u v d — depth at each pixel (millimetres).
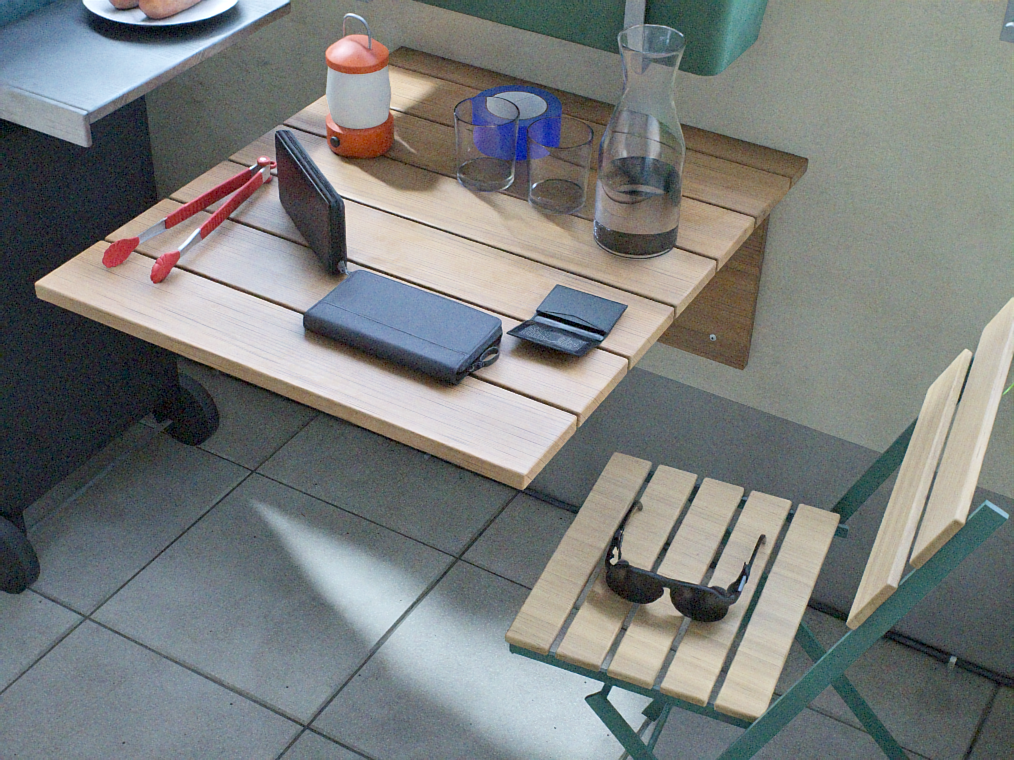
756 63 1941
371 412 1527
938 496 1384
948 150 1868
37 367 2224
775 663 1616
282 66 2354
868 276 2014
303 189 1736
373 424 1527
